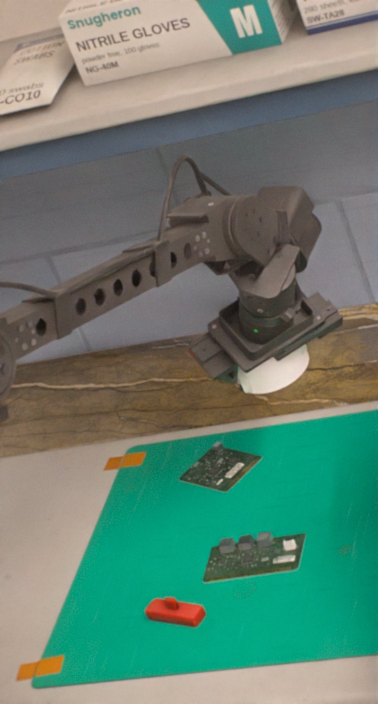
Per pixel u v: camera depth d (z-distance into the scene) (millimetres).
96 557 2091
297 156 2272
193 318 2446
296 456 2127
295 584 1929
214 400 2287
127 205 2367
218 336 1922
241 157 2290
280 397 2241
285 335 1906
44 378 2479
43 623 2023
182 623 1931
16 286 1527
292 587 1927
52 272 2453
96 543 2115
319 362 2279
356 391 2196
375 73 1891
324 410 2191
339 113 2225
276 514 2045
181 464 2193
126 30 1979
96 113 1967
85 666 1932
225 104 1949
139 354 2447
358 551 1940
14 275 2470
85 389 2417
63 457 2300
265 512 2055
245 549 2006
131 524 2123
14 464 2326
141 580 2026
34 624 2027
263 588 1942
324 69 1878
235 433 2211
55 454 2313
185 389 2332
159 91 1950
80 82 2050
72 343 2514
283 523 2026
